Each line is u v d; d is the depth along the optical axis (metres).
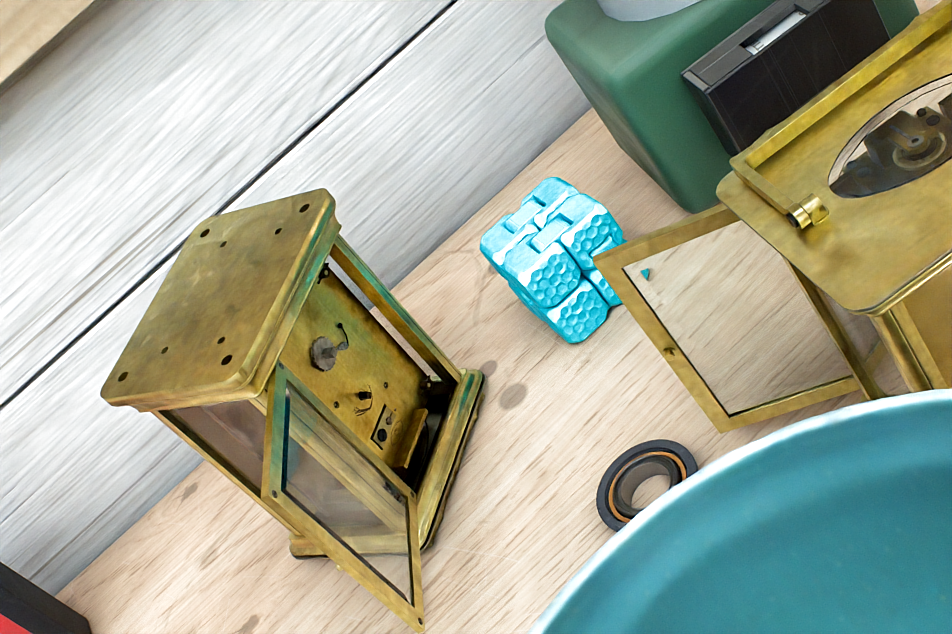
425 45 0.503
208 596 0.466
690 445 0.379
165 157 0.475
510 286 0.458
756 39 0.405
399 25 0.494
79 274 0.479
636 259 0.309
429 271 0.530
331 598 0.426
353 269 0.406
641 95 0.410
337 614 0.419
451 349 0.483
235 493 0.501
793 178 0.275
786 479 0.229
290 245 0.380
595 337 0.439
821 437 0.223
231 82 0.474
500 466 0.422
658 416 0.395
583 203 0.425
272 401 0.354
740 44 0.401
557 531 0.387
